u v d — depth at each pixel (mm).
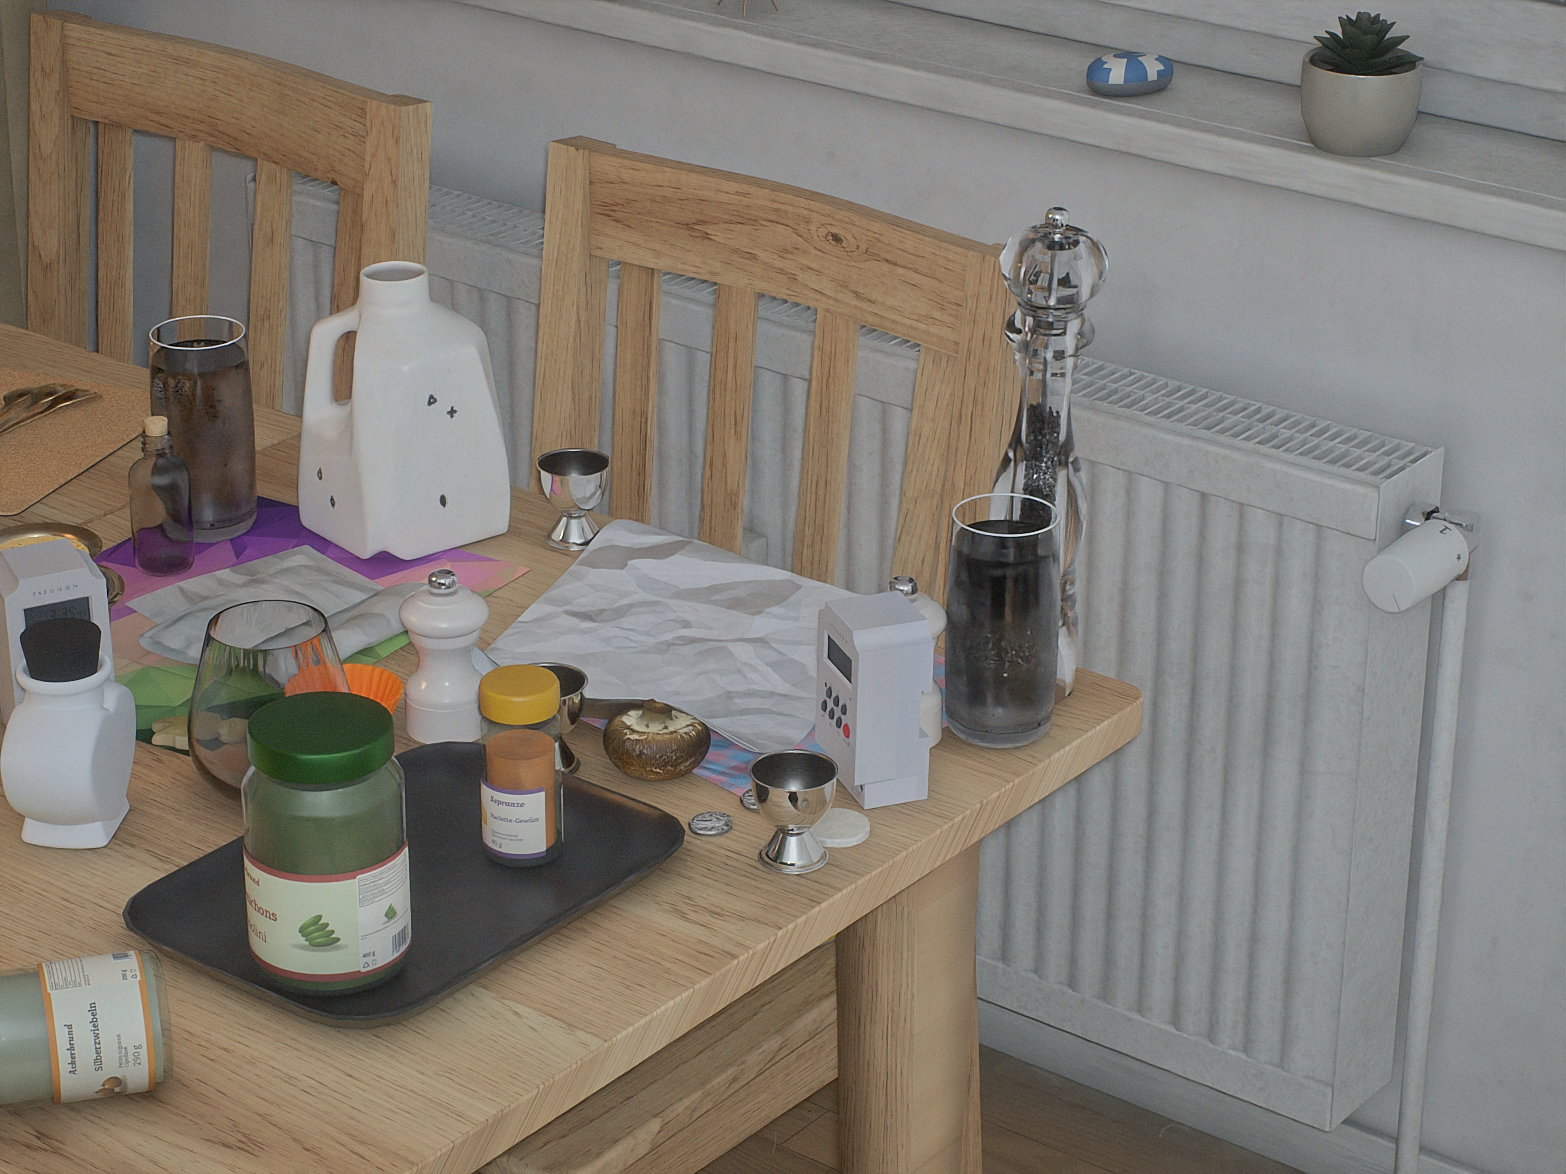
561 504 2420
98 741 2026
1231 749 2859
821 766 2046
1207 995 2958
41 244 2998
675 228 2610
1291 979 2895
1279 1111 2944
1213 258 2881
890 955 2279
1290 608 2781
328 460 2411
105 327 3009
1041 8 3053
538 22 3242
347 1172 1765
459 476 2412
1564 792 2839
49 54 2943
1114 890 2978
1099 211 2934
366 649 2293
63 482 2532
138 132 3617
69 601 2143
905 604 2095
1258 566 2787
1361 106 2736
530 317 3184
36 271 3009
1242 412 2825
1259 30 2905
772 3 3120
